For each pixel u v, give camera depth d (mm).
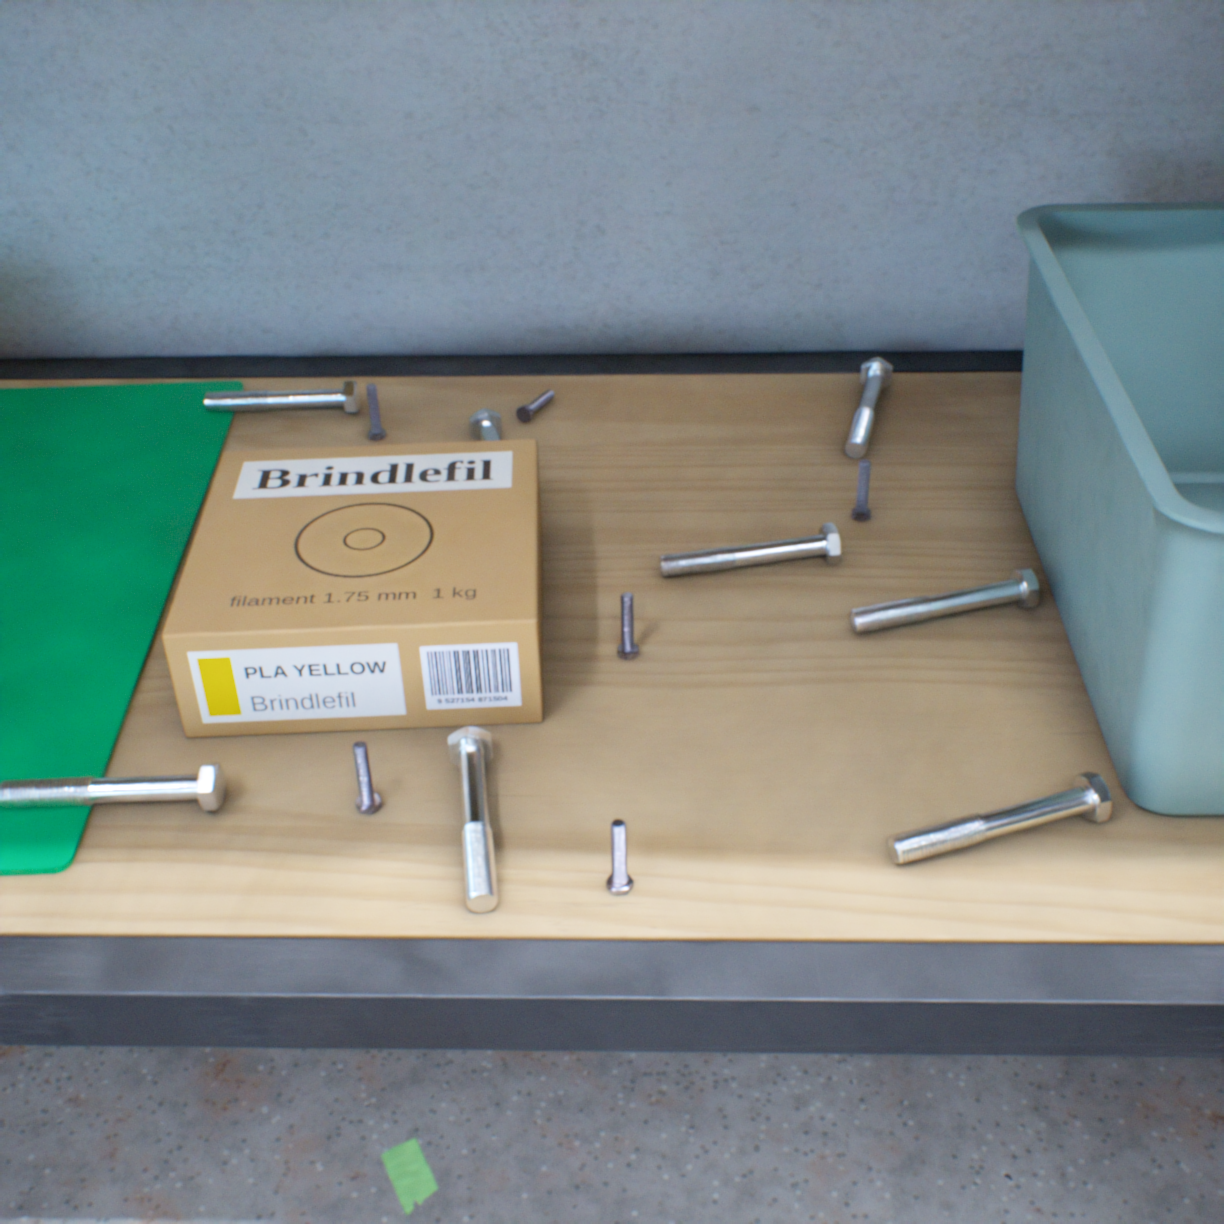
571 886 801
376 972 756
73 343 1328
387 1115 950
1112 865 803
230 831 841
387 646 873
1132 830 824
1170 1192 893
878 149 1208
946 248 1252
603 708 920
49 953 772
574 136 1210
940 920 775
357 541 938
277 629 865
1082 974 744
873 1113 942
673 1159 920
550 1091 962
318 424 1219
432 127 1210
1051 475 980
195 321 1312
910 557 1043
